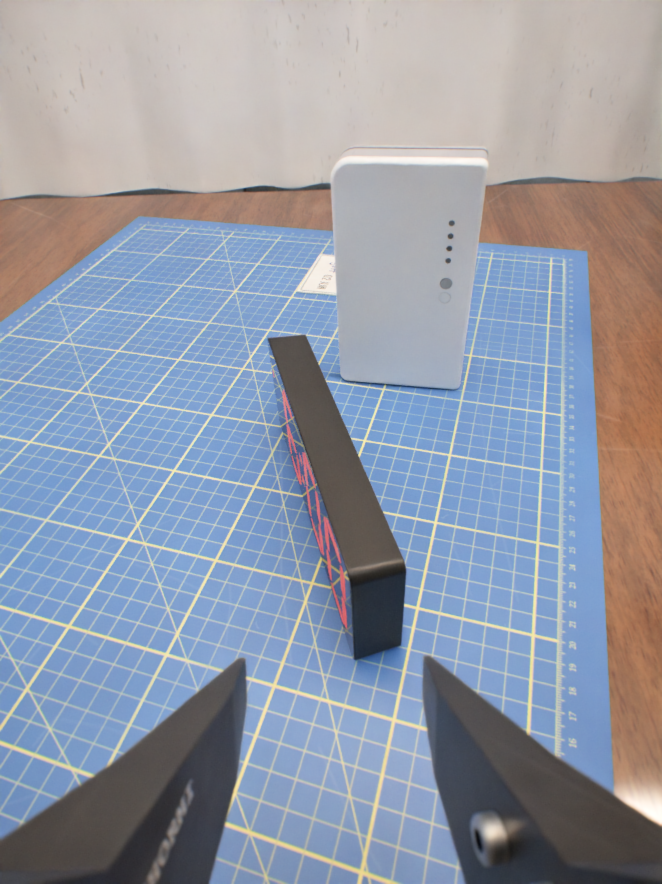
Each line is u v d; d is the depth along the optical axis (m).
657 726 0.217
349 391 0.371
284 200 0.625
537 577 0.264
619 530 0.284
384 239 0.306
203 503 0.307
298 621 0.254
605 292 0.450
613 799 0.071
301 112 0.601
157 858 0.071
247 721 0.223
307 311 0.447
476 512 0.293
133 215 0.615
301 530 0.291
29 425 0.362
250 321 0.440
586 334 0.405
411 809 0.199
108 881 0.060
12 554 0.288
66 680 0.239
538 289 0.454
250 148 0.634
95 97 0.604
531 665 0.234
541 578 0.263
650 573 0.265
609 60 0.549
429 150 0.284
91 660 0.245
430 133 0.610
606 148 0.598
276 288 0.476
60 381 0.395
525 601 0.255
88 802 0.071
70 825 0.067
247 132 0.622
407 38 0.556
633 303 0.437
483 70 0.556
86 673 0.241
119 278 0.504
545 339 0.403
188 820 0.082
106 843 0.064
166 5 0.536
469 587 0.262
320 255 0.513
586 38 0.547
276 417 0.356
